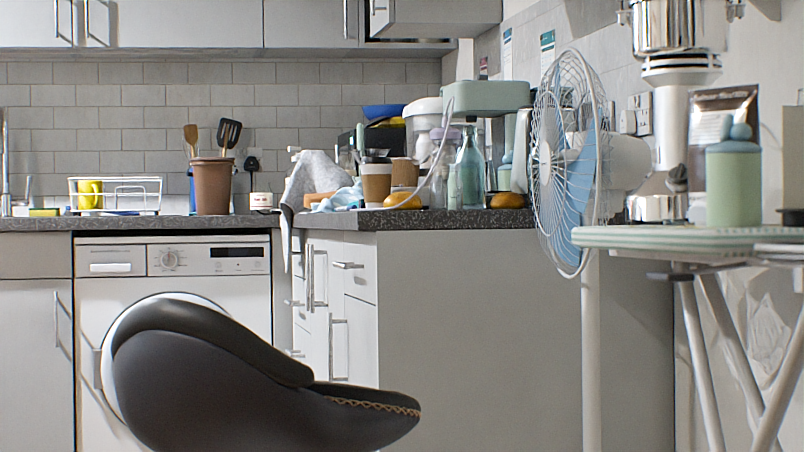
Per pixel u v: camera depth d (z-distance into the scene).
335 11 5.314
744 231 1.783
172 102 5.559
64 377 4.951
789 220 1.840
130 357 2.174
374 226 3.101
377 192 3.250
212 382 2.110
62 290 4.948
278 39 5.287
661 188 2.294
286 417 2.125
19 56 5.453
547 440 3.154
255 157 5.572
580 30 3.816
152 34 5.227
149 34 5.226
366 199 3.262
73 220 4.912
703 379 2.253
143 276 5.173
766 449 1.851
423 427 3.118
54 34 5.182
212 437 2.159
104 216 5.000
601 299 3.168
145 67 5.544
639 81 3.361
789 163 2.019
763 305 2.722
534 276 3.148
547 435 3.154
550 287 3.152
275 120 5.611
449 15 4.671
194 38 5.247
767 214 2.699
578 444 3.163
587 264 2.952
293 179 4.501
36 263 4.936
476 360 3.132
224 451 2.185
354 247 3.457
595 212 2.774
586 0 3.760
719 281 2.932
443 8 4.669
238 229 5.603
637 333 3.179
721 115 2.174
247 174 5.598
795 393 2.592
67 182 5.509
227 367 2.102
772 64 2.668
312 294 3.994
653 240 1.990
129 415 2.211
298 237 4.782
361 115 5.655
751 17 2.758
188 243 5.012
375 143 5.127
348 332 3.586
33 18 5.172
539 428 3.151
